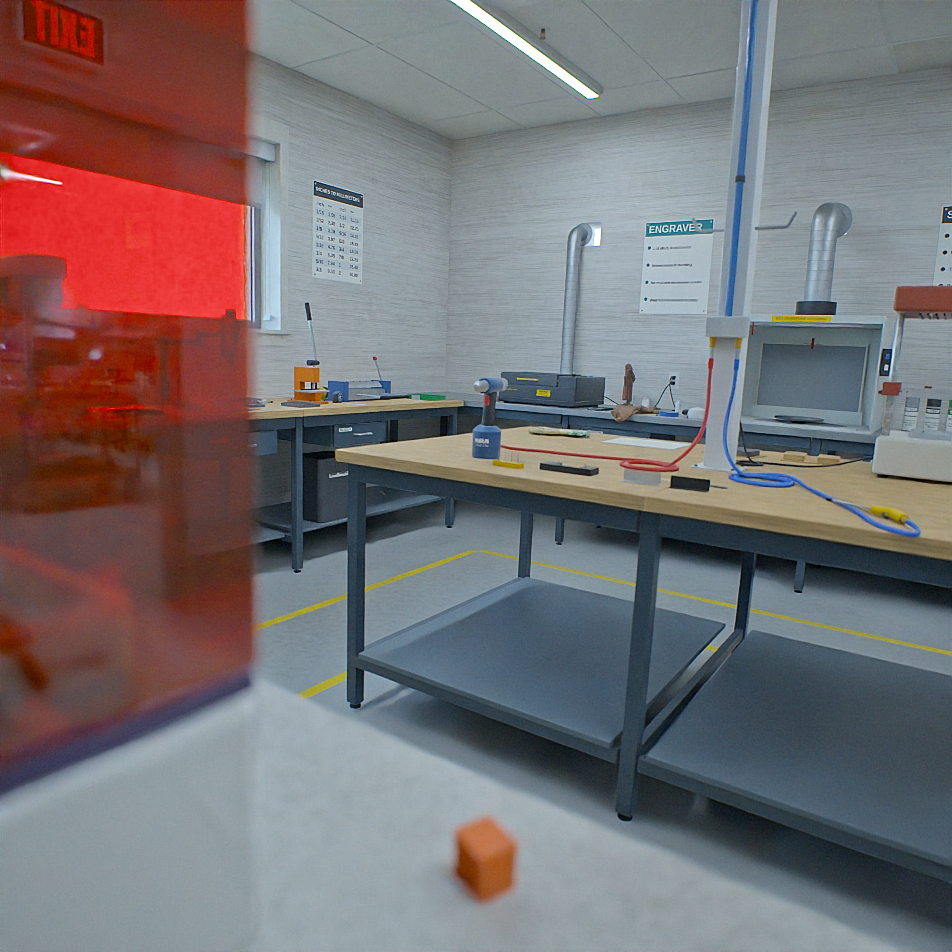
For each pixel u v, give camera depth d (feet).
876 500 5.832
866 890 5.447
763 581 13.418
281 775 1.757
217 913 1.114
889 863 5.760
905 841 4.960
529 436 9.479
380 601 11.563
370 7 11.323
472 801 1.688
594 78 13.923
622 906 1.370
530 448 7.968
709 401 7.038
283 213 14.291
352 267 16.122
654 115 15.460
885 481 6.869
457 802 1.681
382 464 7.179
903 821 5.188
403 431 18.400
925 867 4.884
